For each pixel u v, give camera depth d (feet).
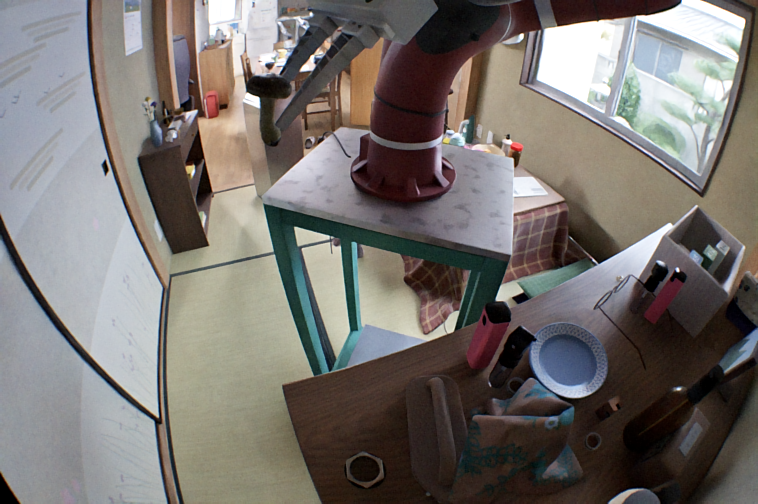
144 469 1.918
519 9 1.711
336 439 0.938
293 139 6.799
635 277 1.587
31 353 0.893
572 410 0.834
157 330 4.007
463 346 1.317
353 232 1.801
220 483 2.573
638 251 1.923
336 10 0.724
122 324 2.877
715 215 3.940
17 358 0.657
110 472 1.254
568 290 1.612
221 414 3.412
